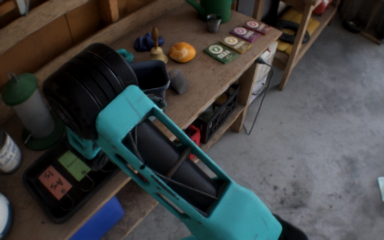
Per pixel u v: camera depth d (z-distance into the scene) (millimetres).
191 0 1093
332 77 2329
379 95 2225
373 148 1834
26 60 890
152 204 1242
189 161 347
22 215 623
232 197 344
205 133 1384
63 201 664
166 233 1434
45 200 656
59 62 919
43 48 932
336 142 1864
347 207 1534
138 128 319
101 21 1113
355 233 1415
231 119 1583
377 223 1444
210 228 322
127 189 1284
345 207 1535
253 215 345
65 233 610
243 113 1697
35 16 726
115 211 1091
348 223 1463
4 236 564
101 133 294
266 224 356
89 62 293
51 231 607
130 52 1070
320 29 2371
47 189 681
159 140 330
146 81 864
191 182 334
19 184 682
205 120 1318
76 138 413
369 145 1852
